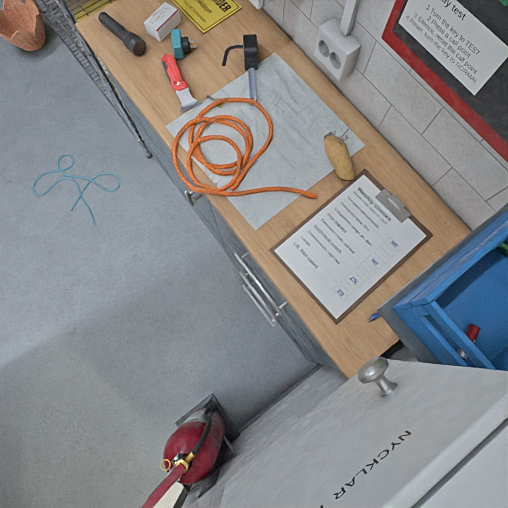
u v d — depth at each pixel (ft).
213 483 3.432
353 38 2.648
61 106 6.522
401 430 0.868
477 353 1.321
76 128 6.412
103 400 5.311
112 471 5.083
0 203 6.068
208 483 3.567
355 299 2.700
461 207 2.794
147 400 5.310
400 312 1.659
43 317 5.606
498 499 0.657
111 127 6.416
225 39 3.292
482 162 2.374
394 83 2.594
